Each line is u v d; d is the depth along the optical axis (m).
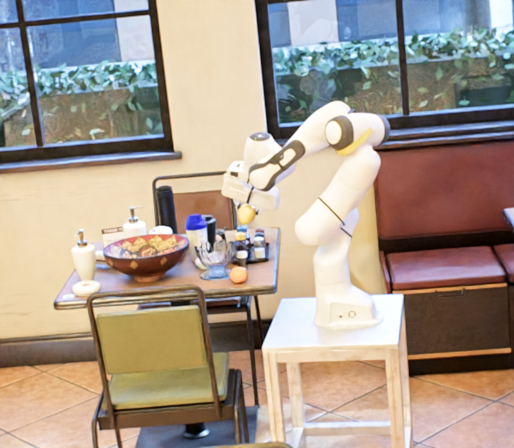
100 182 5.074
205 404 3.622
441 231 4.961
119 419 3.636
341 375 4.843
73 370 5.192
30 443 4.485
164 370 3.836
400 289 4.620
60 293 3.946
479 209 4.933
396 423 3.566
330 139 3.454
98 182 5.075
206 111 4.970
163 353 3.490
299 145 3.612
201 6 4.853
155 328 3.443
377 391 4.648
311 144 3.612
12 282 5.215
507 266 4.683
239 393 3.726
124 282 3.999
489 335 4.666
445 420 4.329
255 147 3.790
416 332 4.676
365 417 4.421
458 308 4.641
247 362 5.086
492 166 4.903
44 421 4.672
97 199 5.095
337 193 3.528
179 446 4.273
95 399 4.843
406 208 4.949
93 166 5.056
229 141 5.000
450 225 4.951
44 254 5.173
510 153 4.887
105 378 3.536
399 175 4.929
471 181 4.919
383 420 4.380
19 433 4.582
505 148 4.885
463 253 4.864
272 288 3.812
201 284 3.893
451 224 4.950
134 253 4.100
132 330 3.446
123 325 3.437
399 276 4.673
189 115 4.978
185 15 4.866
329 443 4.234
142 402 3.616
